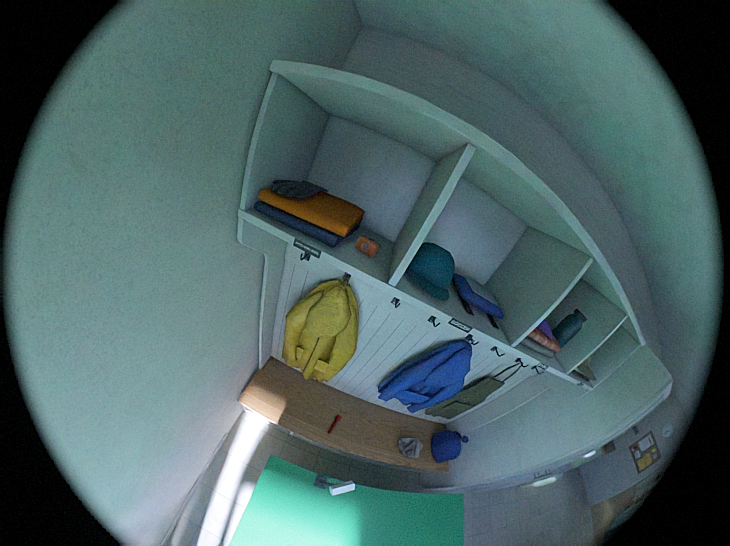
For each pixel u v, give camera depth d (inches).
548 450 19.54
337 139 22.15
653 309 16.47
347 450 37.28
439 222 24.64
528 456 22.65
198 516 14.43
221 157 11.61
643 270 15.59
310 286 34.44
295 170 21.35
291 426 37.32
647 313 17.78
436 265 18.71
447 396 35.30
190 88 5.83
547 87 9.55
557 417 22.56
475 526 28.38
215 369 23.90
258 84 10.10
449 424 50.83
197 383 19.44
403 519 19.92
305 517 16.81
